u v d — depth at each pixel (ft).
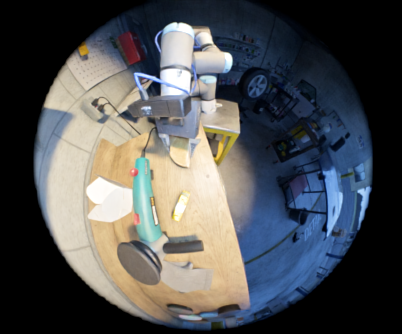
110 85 0.613
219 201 0.661
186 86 0.350
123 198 0.505
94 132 0.541
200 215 0.620
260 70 1.953
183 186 0.721
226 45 2.670
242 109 3.465
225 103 1.576
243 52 3.326
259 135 4.463
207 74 4.793
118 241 0.424
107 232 0.370
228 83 6.191
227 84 6.345
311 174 3.171
